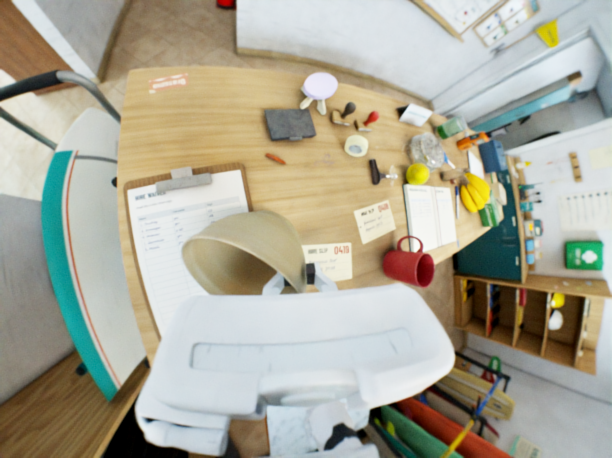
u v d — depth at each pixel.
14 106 0.493
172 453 0.447
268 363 0.078
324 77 0.324
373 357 0.081
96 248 0.382
